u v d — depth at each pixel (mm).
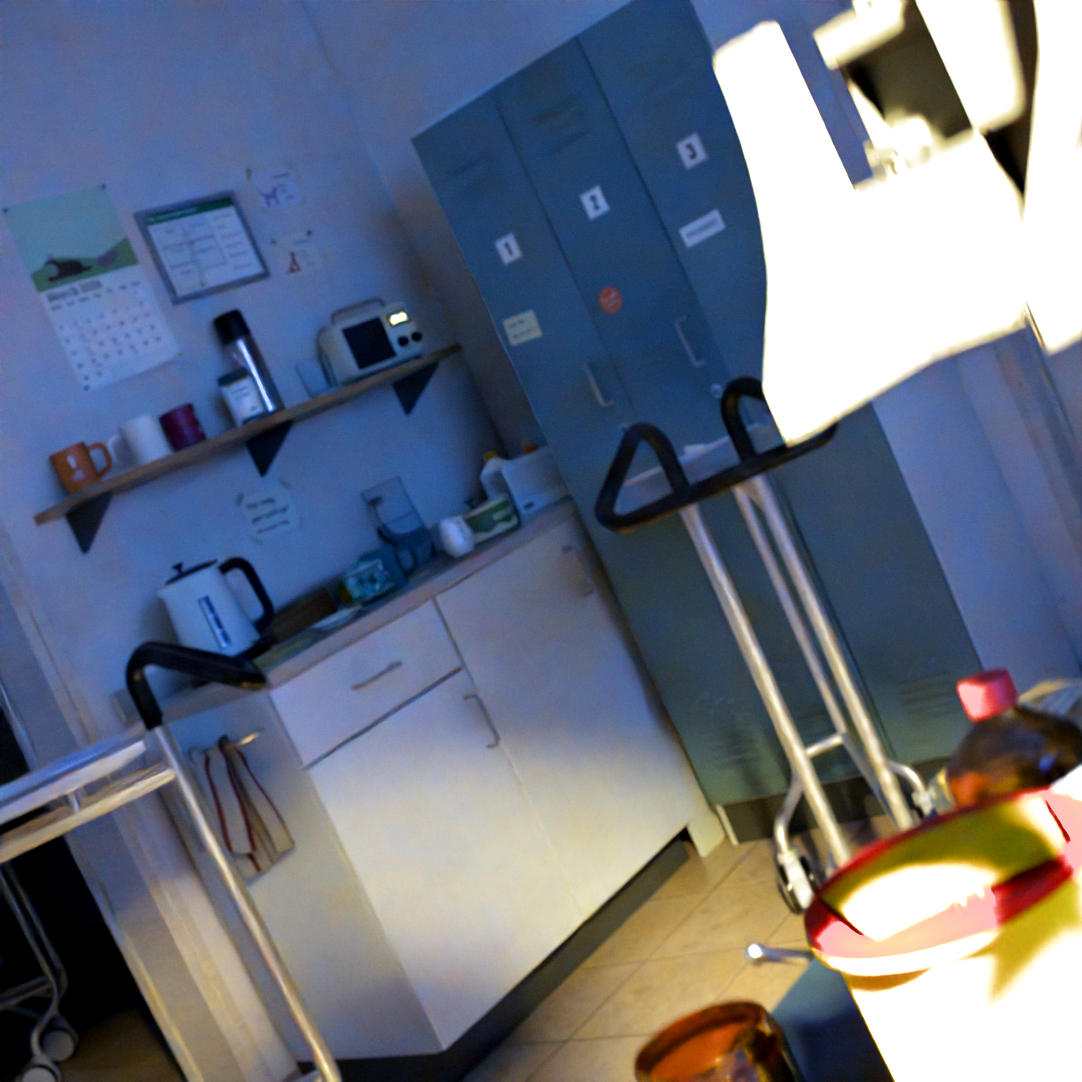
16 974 5353
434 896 2951
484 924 3024
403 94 4056
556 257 3357
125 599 3205
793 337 380
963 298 414
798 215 397
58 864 5320
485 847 3087
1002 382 3378
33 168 3333
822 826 2411
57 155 3392
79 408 3253
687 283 3194
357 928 2882
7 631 3039
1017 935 603
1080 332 3361
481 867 3063
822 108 3292
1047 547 3436
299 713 2844
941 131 411
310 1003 3049
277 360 3715
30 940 4007
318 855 2877
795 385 376
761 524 3276
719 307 3170
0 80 3329
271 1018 3163
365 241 4065
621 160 3190
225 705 2892
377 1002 2923
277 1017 3132
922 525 3070
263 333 3706
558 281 3375
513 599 3360
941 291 417
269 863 2931
